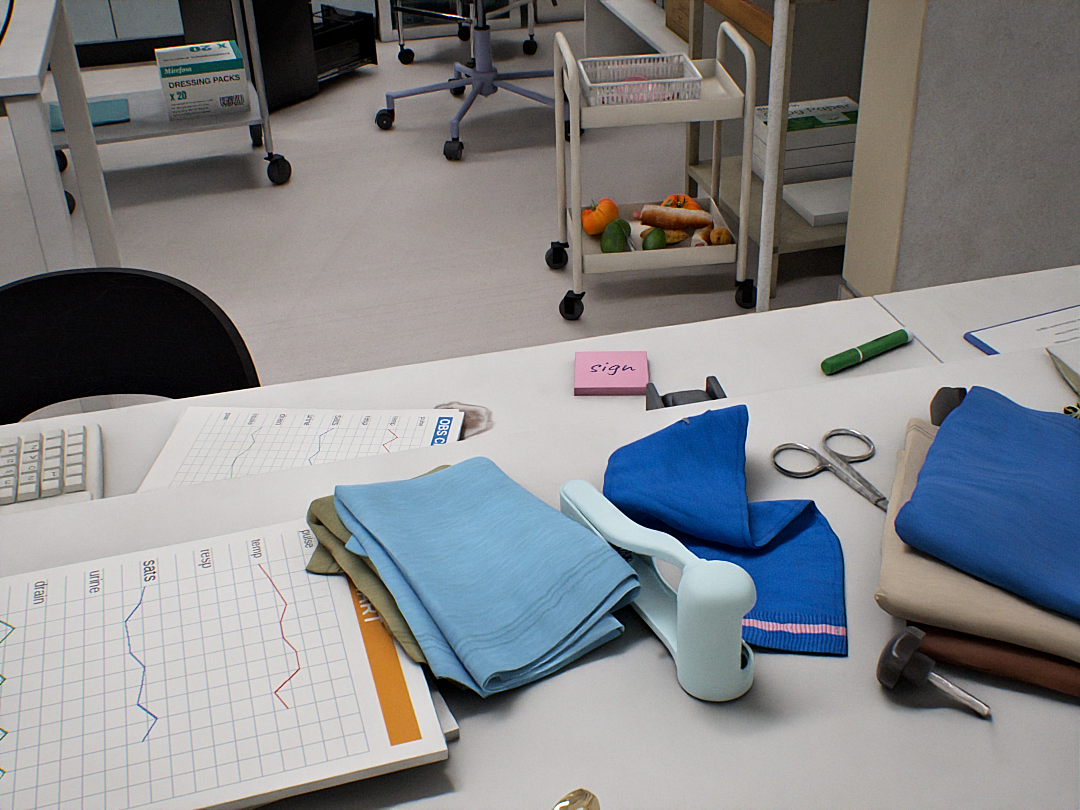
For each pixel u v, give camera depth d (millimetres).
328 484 779
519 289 3368
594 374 1361
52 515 760
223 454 1249
